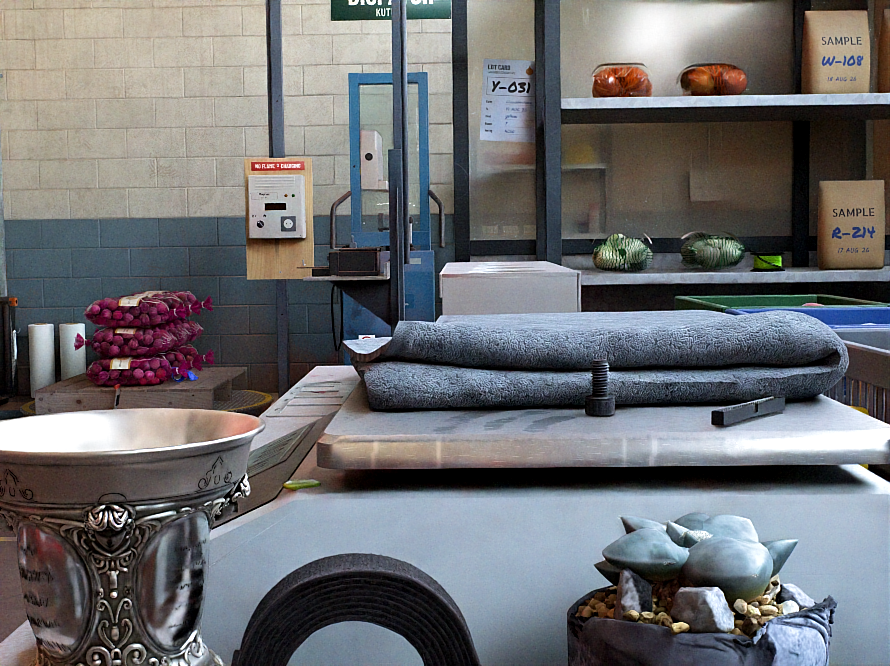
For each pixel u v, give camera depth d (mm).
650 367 598
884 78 3085
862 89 3072
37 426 471
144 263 8896
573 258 3436
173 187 8857
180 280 8900
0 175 7969
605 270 3119
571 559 518
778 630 423
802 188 3393
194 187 8855
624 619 438
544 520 517
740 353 590
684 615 423
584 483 537
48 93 8822
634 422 542
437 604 434
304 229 7325
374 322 7199
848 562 516
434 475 560
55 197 8874
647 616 426
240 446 428
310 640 523
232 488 442
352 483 544
